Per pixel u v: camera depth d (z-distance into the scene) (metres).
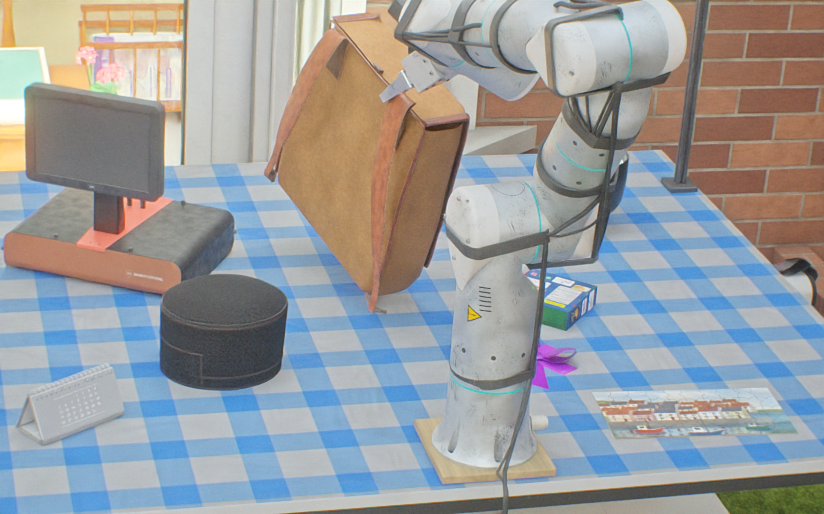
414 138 3.139
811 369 3.281
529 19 2.533
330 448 2.937
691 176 5.011
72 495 2.767
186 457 2.885
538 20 2.522
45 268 3.407
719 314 3.456
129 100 3.237
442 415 3.054
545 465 2.904
